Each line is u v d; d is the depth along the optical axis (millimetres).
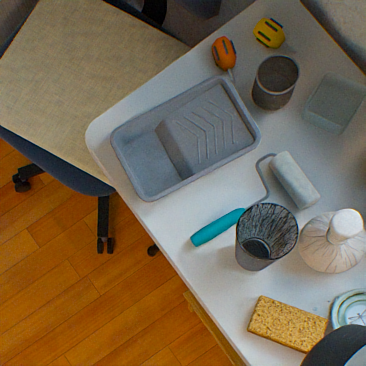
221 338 1480
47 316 1767
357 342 425
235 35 1050
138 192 962
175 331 1719
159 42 1363
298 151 999
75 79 1367
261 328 920
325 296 949
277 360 937
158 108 986
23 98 1371
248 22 1052
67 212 1824
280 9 1050
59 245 1807
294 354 936
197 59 1049
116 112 1047
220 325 958
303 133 1004
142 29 1371
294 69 982
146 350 1717
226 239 983
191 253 984
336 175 984
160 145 1023
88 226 1809
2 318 1781
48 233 1818
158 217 1002
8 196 1854
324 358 430
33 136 1356
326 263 897
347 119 1001
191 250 985
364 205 970
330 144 995
